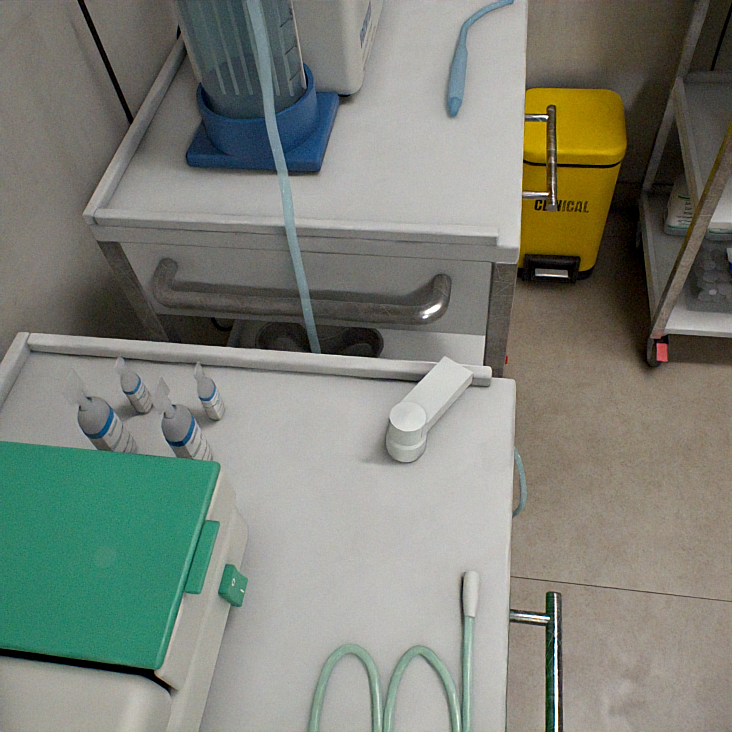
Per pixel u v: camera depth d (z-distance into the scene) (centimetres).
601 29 145.3
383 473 50.7
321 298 72.7
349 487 50.2
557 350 158.3
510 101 75.2
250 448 52.6
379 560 47.0
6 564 37.4
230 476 51.4
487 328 72.8
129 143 73.2
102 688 33.5
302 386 55.6
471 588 44.4
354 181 69.4
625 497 137.0
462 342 108.0
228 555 42.9
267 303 66.4
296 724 41.5
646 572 128.3
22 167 70.4
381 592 45.7
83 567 37.1
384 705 41.8
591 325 161.8
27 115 70.5
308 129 69.9
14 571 37.2
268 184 70.0
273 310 66.4
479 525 47.9
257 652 44.0
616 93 150.3
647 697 116.4
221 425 54.0
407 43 83.1
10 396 56.9
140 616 35.4
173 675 35.8
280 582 46.5
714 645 120.3
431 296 70.1
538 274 163.9
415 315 64.5
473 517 48.3
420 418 48.8
